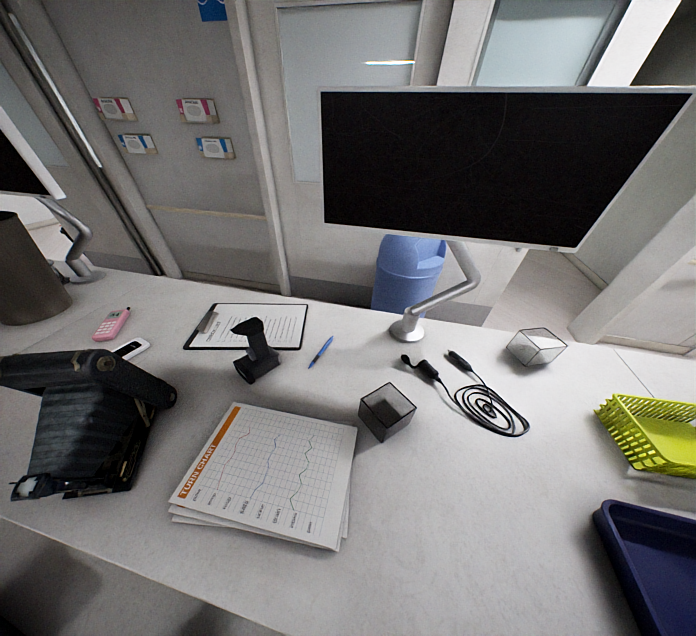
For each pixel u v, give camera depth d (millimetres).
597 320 2007
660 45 2802
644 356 677
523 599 322
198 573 334
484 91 328
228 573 334
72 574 491
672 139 2446
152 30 1474
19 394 542
